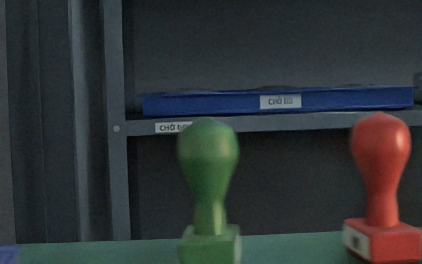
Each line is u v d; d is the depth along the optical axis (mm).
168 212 2234
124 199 1755
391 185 378
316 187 2247
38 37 1548
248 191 2240
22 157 1561
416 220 2266
